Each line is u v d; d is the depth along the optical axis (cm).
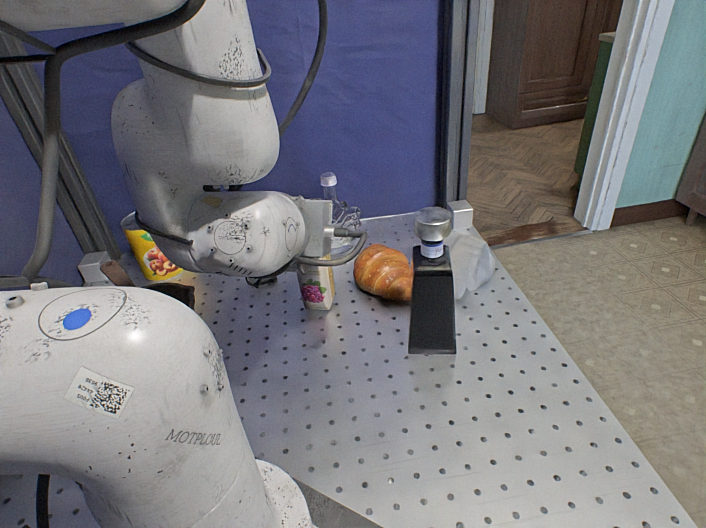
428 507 39.9
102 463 16.9
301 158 76.5
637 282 184.8
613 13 309.1
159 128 30.6
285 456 45.3
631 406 137.2
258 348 58.5
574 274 192.8
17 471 17.6
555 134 331.2
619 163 199.2
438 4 66.1
